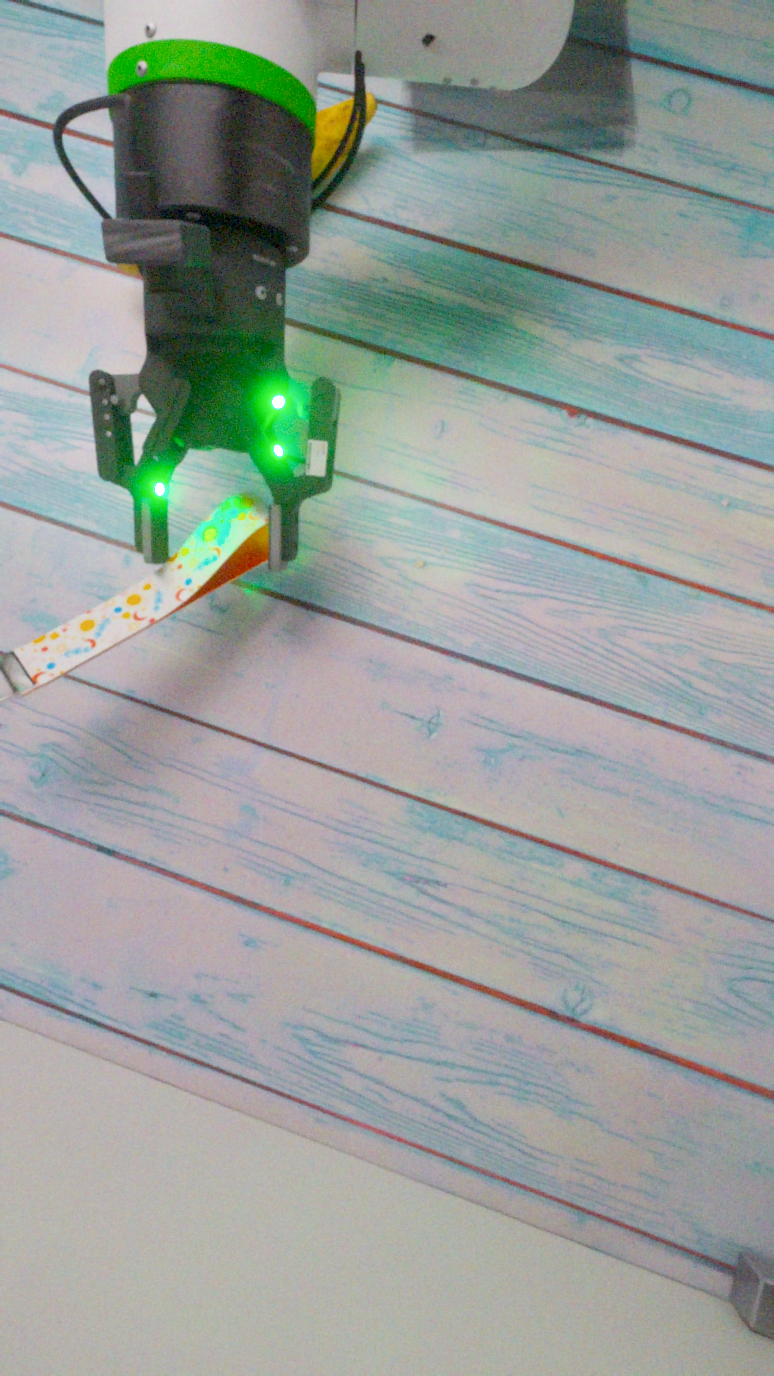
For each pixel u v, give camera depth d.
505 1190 0.431
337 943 0.455
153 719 0.481
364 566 0.495
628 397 0.513
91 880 0.464
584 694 0.478
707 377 0.514
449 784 0.470
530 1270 0.380
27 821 0.471
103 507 0.506
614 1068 0.441
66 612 0.494
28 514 0.506
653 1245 0.424
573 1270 0.394
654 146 0.546
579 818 0.465
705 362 0.516
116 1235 0.300
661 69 0.557
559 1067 0.441
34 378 0.523
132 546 0.501
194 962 0.455
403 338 0.523
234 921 0.459
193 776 0.474
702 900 0.456
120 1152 0.358
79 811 0.472
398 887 0.460
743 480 0.501
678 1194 0.429
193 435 0.404
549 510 0.500
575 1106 0.437
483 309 0.526
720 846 0.461
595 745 0.473
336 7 0.345
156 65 0.329
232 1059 0.445
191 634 0.490
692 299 0.524
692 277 0.527
